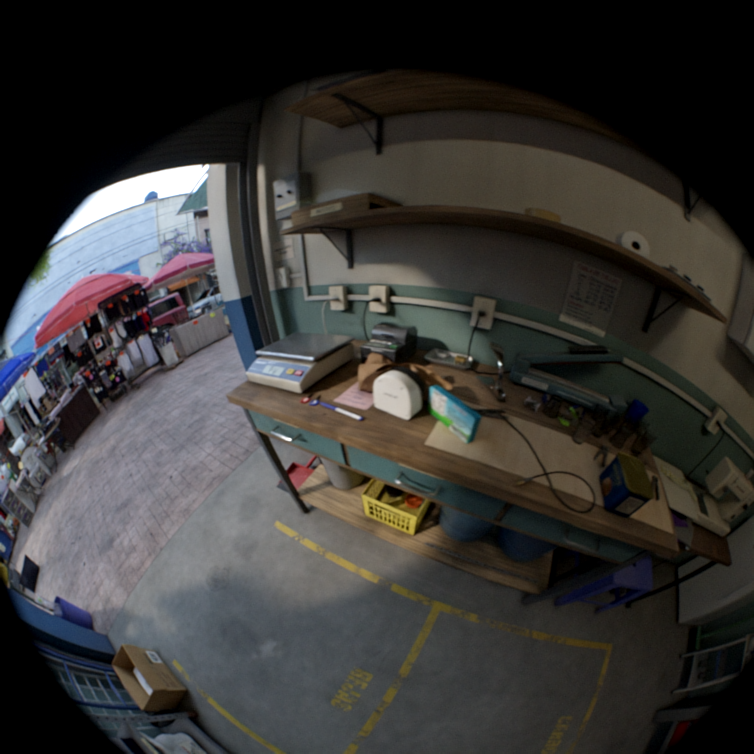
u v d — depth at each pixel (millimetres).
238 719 462
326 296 872
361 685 715
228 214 528
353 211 410
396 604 1004
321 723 548
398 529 1100
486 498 519
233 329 1109
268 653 773
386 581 1086
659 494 390
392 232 586
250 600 953
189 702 431
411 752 450
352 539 1243
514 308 638
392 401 560
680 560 860
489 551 1014
